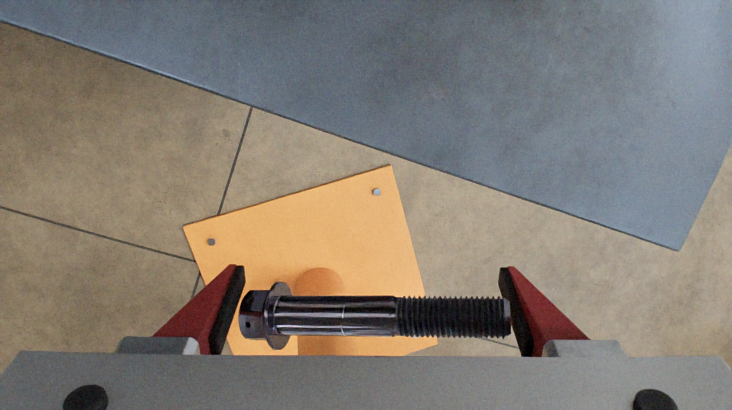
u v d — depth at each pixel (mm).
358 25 333
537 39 352
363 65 340
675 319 1547
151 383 84
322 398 82
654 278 1497
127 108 1172
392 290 1372
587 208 391
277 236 1287
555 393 84
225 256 1281
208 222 1253
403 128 354
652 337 1551
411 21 337
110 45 315
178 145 1209
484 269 1410
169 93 1177
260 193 1266
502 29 347
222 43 324
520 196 381
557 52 357
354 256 1331
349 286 1350
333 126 347
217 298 129
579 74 363
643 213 399
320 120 345
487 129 363
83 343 1297
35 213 1200
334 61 336
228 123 1213
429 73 347
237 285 138
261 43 327
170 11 315
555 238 1417
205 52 324
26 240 1212
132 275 1271
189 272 1291
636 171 389
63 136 1167
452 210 1352
